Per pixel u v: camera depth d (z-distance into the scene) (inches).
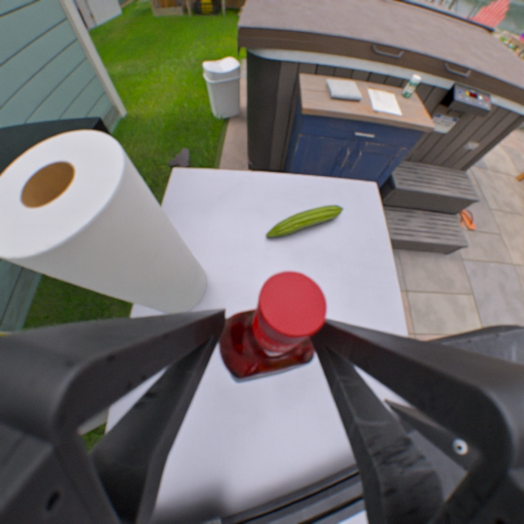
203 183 18.75
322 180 19.42
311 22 32.05
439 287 53.10
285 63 36.02
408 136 35.19
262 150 56.83
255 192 18.53
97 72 58.81
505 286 53.97
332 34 30.39
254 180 19.08
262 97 43.29
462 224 60.99
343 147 39.19
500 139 43.75
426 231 50.98
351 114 32.05
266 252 16.28
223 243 16.45
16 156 29.77
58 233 4.20
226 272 15.53
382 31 32.89
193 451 11.21
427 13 43.54
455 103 35.24
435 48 32.26
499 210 65.61
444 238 50.44
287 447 11.48
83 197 4.59
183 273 10.20
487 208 65.34
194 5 129.36
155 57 97.66
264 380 12.86
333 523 8.86
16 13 30.66
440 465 9.67
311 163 44.01
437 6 55.88
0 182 4.77
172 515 9.84
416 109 33.87
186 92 81.95
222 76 62.02
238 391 12.57
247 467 11.01
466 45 35.96
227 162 67.25
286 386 12.77
